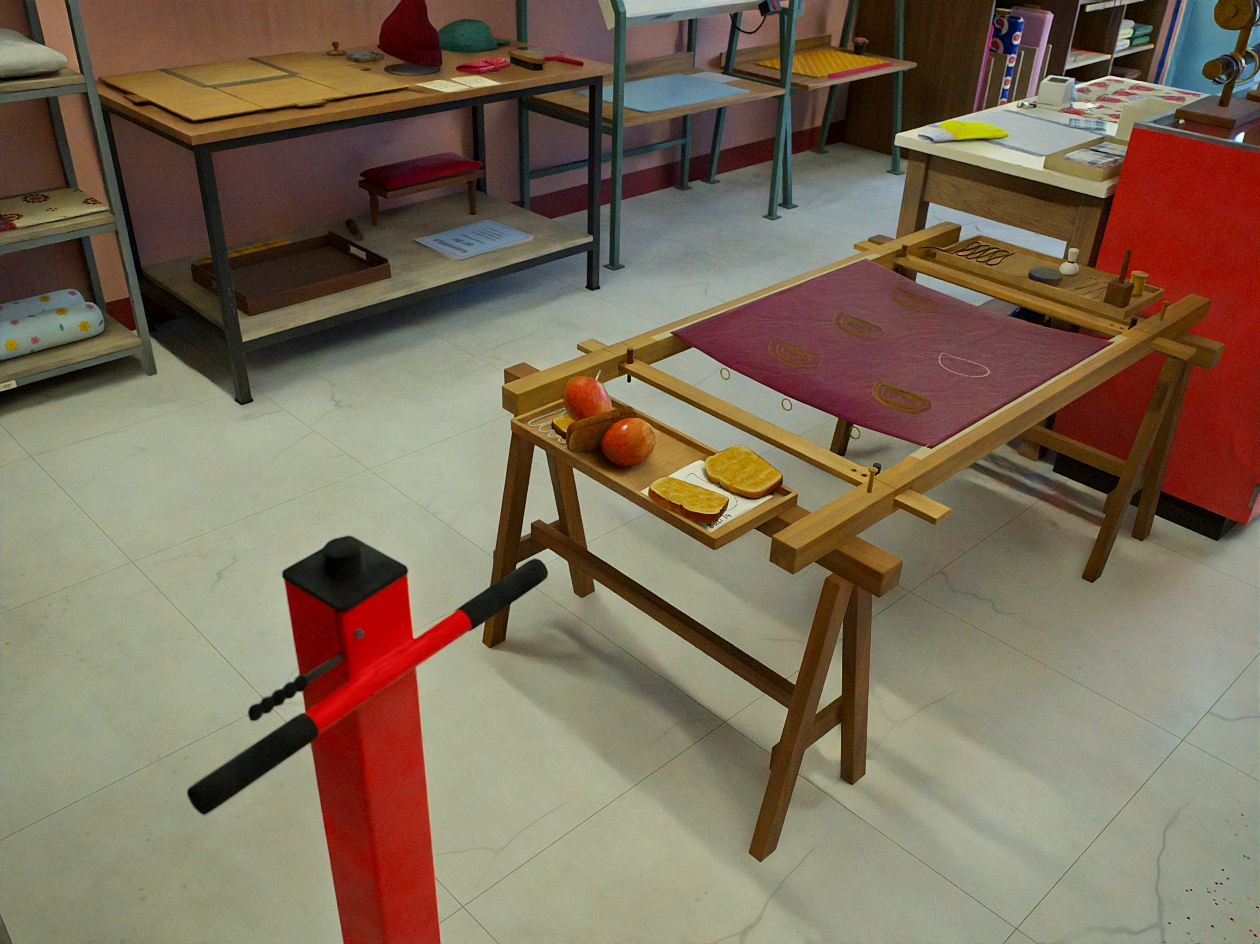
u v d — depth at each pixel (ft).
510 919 5.660
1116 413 8.955
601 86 11.671
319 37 11.649
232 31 11.004
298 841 6.036
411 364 11.041
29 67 8.941
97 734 6.664
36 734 6.650
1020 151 9.161
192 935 5.527
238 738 6.671
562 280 13.050
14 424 9.794
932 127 9.754
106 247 10.997
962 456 5.913
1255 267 7.826
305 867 5.893
